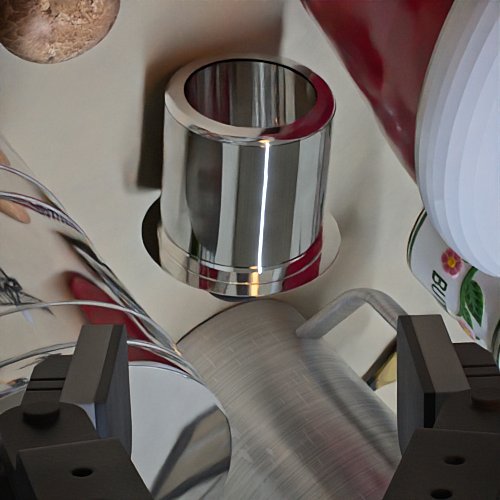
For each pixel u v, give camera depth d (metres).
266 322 0.749
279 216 0.599
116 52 0.593
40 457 0.171
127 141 0.630
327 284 0.795
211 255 0.610
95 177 0.633
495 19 0.463
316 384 0.721
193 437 0.401
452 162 0.496
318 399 0.714
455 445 0.171
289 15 0.641
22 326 0.364
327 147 0.601
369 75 0.537
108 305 0.388
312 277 0.622
